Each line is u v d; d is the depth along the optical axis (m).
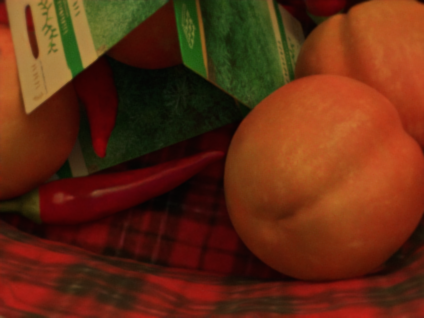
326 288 0.406
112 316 0.369
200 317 0.381
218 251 0.505
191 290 0.418
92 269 0.407
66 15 0.445
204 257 0.505
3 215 0.513
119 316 0.371
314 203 0.399
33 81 0.445
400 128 0.421
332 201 0.397
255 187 0.409
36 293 0.375
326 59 0.465
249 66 0.456
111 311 0.374
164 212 0.512
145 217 0.511
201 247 0.507
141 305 0.388
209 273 0.473
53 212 0.493
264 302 0.393
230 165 0.424
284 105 0.415
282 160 0.400
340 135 0.399
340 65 0.462
